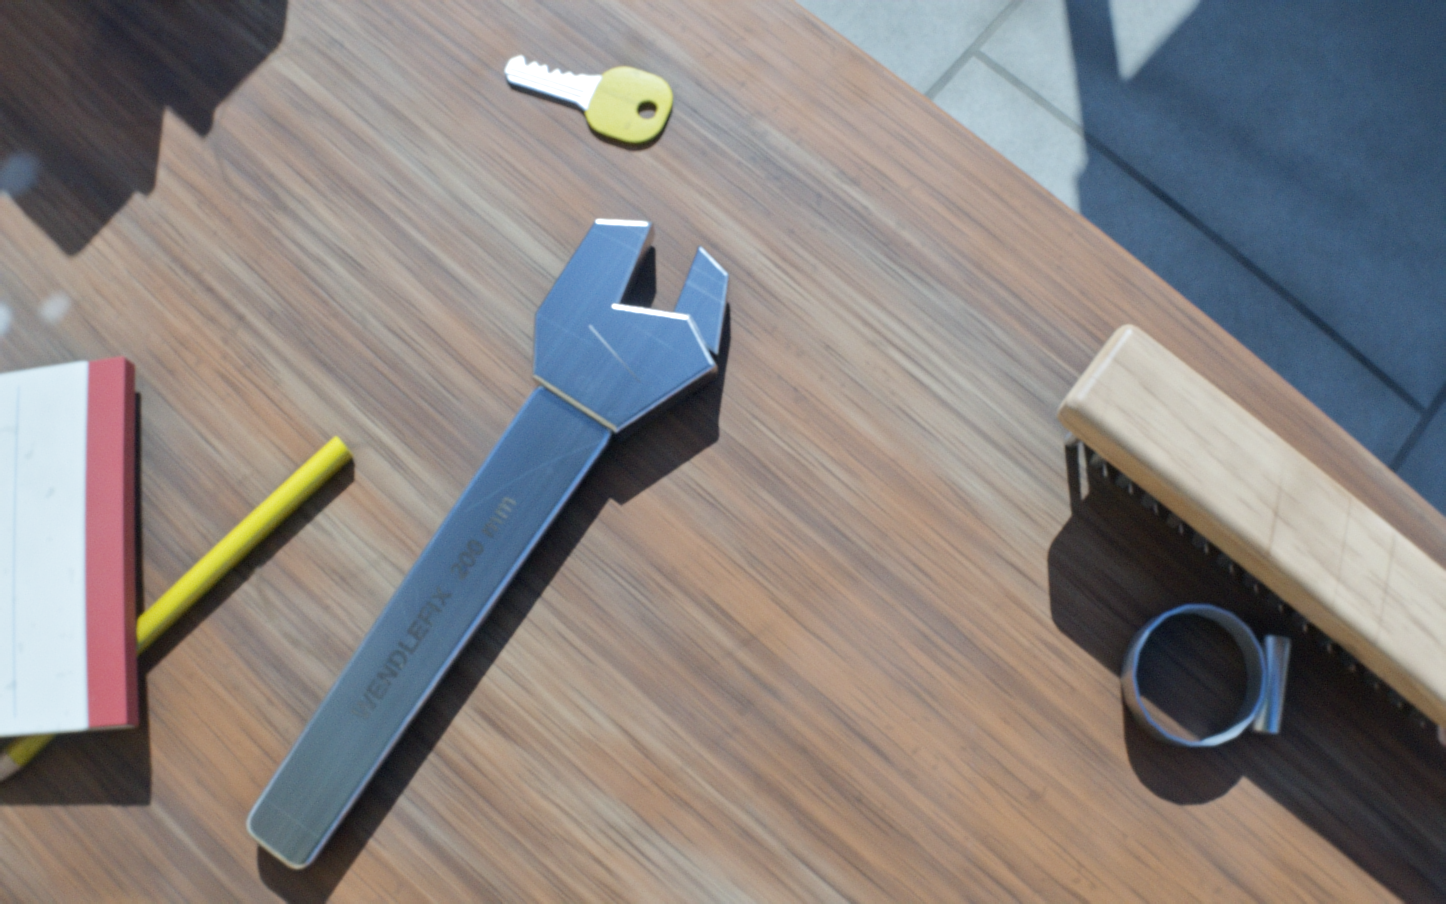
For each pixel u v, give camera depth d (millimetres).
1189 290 1330
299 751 351
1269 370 382
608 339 371
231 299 391
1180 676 362
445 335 387
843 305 387
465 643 359
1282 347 1316
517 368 385
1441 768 355
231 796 360
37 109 407
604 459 378
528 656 367
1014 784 357
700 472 377
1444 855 349
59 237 397
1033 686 363
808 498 375
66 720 349
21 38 413
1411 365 1310
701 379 373
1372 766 356
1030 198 393
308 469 373
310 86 406
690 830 356
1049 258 389
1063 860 352
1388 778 355
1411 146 1363
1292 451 335
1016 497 374
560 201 396
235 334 389
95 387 372
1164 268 1336
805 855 354
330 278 392
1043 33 1395
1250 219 1346
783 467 377
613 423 366
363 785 350
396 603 360
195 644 369
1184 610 360
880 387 382
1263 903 348
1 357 389
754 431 379
